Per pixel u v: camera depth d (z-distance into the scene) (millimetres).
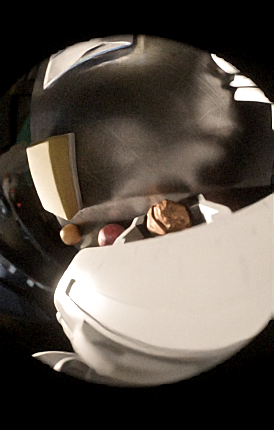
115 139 71
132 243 63
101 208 126
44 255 1001
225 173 60
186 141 58
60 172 76
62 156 70
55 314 1025
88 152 83
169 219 73
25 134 191
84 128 68
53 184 78
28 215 748
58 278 1910
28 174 351
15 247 848
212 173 66
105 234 109
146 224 101
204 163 64
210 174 67
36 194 809
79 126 66
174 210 75
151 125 58
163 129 58
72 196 105
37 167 70
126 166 85
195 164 67
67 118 60
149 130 61
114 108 53
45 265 1546
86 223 159
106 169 91
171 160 72
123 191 102
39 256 1410
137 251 53
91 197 119
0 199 474
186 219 74
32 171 75
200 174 70
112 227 114
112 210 123
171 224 74
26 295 728
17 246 896
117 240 91
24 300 581
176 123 52
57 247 1268
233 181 61
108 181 99
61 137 59
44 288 1156
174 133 57
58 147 61
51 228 1629
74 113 57
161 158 73
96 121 62
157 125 57
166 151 68
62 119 61
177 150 65
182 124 51
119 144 74
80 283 57
